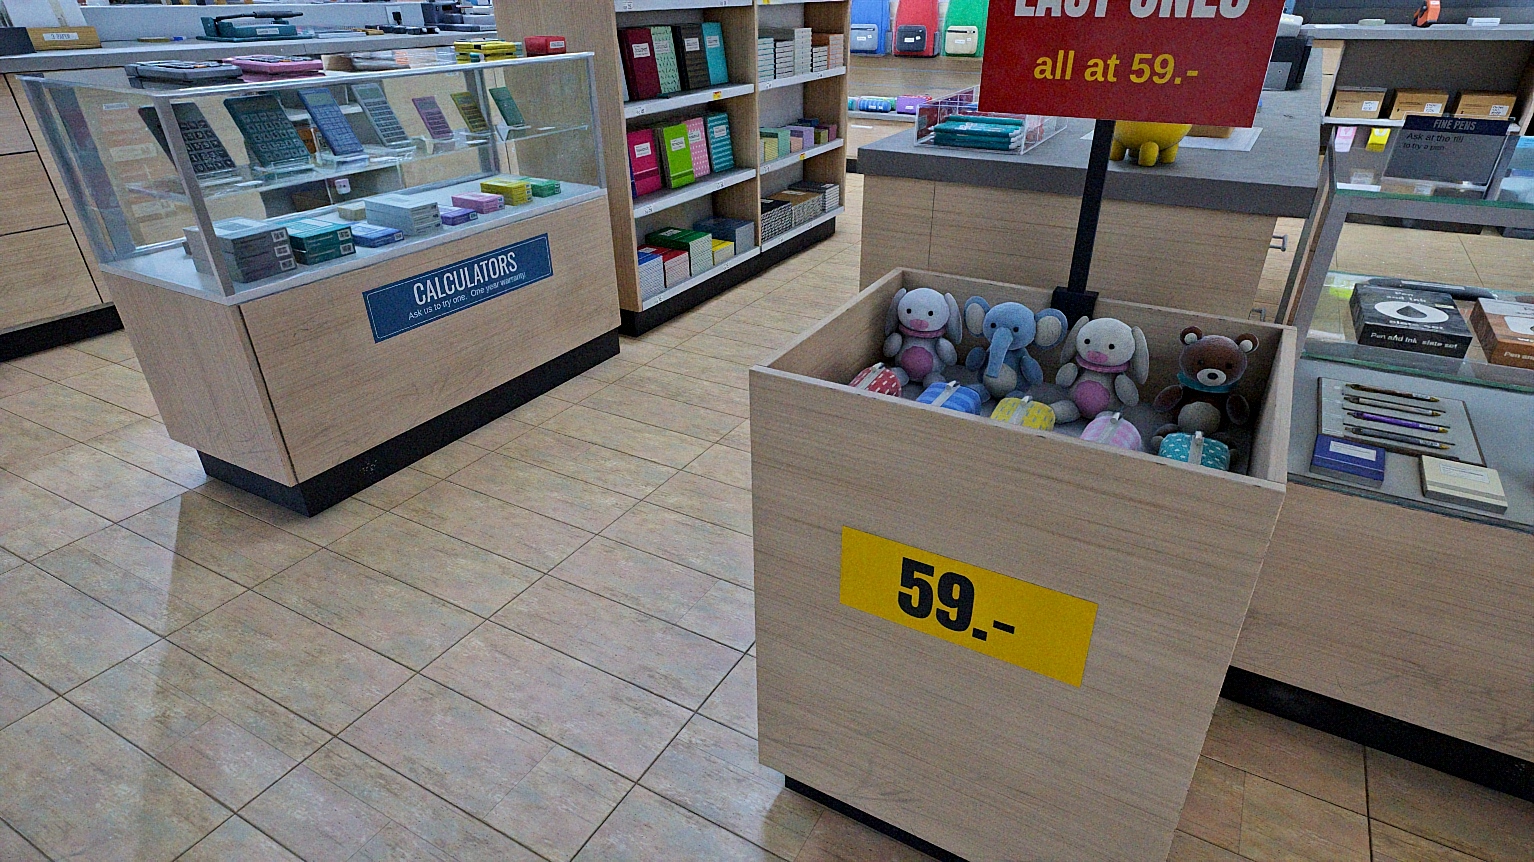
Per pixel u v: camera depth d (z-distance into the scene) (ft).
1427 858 4.112
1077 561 2.893
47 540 6.405
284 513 6.711
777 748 4.162
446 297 7.266
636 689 5.041
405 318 6.957
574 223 8.424
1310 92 6.437
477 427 7.945
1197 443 3.201
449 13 13.974
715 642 5.395
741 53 10.677
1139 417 3.878
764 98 12.401
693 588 5.871
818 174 13.830
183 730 4.797
